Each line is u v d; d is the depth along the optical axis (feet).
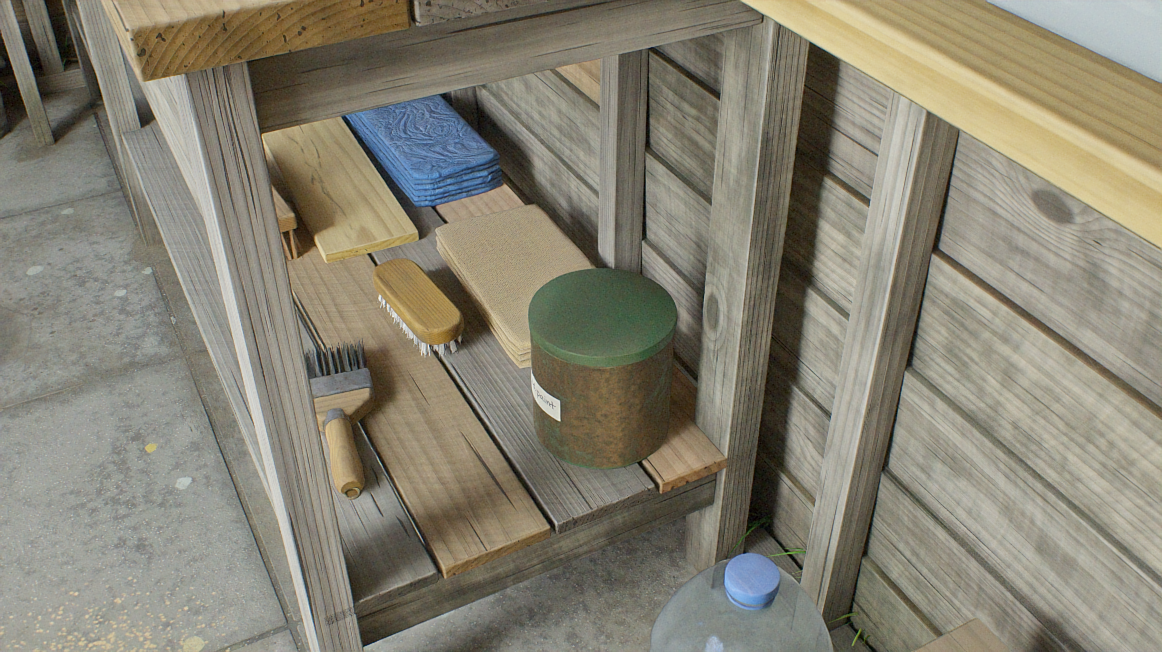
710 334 3.973
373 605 3.646
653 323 3.904
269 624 4.467
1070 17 1.183
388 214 5.393
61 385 5.647
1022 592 3.366
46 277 6.418
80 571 4.676
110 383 5.659
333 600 3.540
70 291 6.306
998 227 3.007
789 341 4.133
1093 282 2.765
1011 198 2.924
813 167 3.657
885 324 3.337
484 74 2.808
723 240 3.701
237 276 2.734
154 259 6.554
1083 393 2.887
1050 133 1.068
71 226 6.860
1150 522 2.824
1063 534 3.102
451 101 6.280
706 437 4.228
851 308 3.446
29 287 6.337
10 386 5.639
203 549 4.780
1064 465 3.048
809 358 4.043
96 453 5.249
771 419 4.414
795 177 3.770
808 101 3.602
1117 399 2.785
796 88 3.291
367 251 5.214
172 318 6.114
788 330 4.111
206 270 5.112
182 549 4.779
